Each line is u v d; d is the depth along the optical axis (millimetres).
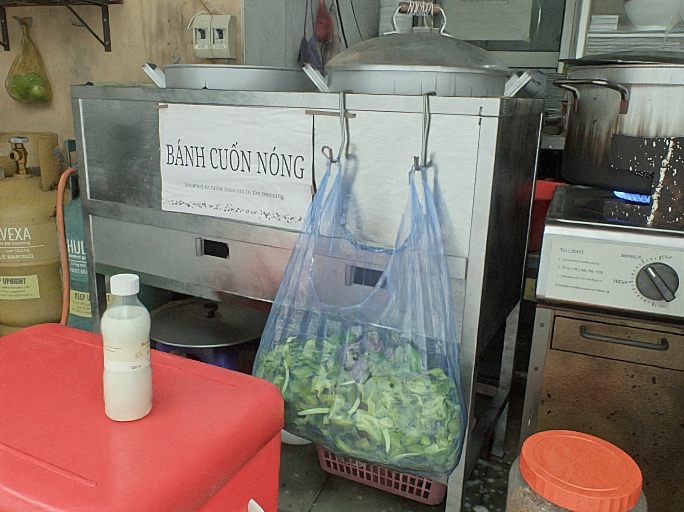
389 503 1109
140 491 585
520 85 961
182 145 1050
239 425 714
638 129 781
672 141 752
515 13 3027
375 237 910
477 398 1505
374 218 903
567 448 793
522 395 1527
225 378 816
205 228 1060
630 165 785
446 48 881
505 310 1033
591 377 849
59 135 1901
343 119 881
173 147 1061
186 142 1043
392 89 877
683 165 755
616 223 798
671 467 837
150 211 1117
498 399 1172
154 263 1156
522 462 770
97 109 1136
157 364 852
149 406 717
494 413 1120
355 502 1109
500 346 1825
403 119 845
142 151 1104
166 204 1097
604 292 795
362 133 881
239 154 994
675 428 822
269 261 1019
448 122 815
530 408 893
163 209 1104
